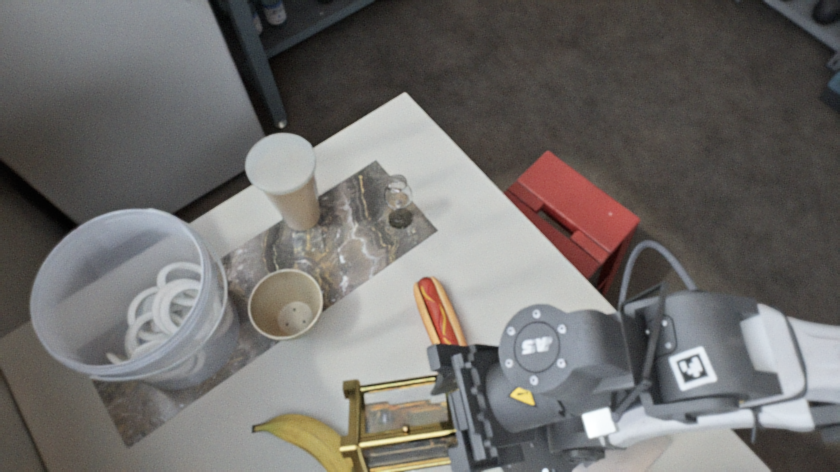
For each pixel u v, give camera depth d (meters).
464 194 0.947
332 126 1.915
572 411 0.430
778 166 1.842
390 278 0.882
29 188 1.610
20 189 1.521
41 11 1.078
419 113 1.019
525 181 1.295
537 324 0.378
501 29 2.102
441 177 0.961
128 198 1.564
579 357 0.353
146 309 0.809
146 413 0.794
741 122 1.918
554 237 1.234
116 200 1.542
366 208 0.934
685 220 1.758
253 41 1.568
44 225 1.511
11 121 1.197
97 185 1.464
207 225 0.923
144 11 1.205
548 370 0.363
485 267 0.890
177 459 0.770
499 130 1.906
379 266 0.889
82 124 1.308
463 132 1.903
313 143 1.885
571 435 0.629
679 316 0.387
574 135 1.897
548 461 0.742
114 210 1.563
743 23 2.112
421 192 0.949
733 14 2.131
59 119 1.263
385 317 0.855
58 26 1.117
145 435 0.782
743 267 1.690
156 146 1.493
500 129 1.908
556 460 0.742
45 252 1.372
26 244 1.284
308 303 0.853
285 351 0.833
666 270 1.687
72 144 1.329
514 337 0.386
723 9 2.143
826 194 1.797
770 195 1.796
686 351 0.377
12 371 0.822
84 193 1.456
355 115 1.934
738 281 1.671
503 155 1.863
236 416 0.794
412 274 0.885
